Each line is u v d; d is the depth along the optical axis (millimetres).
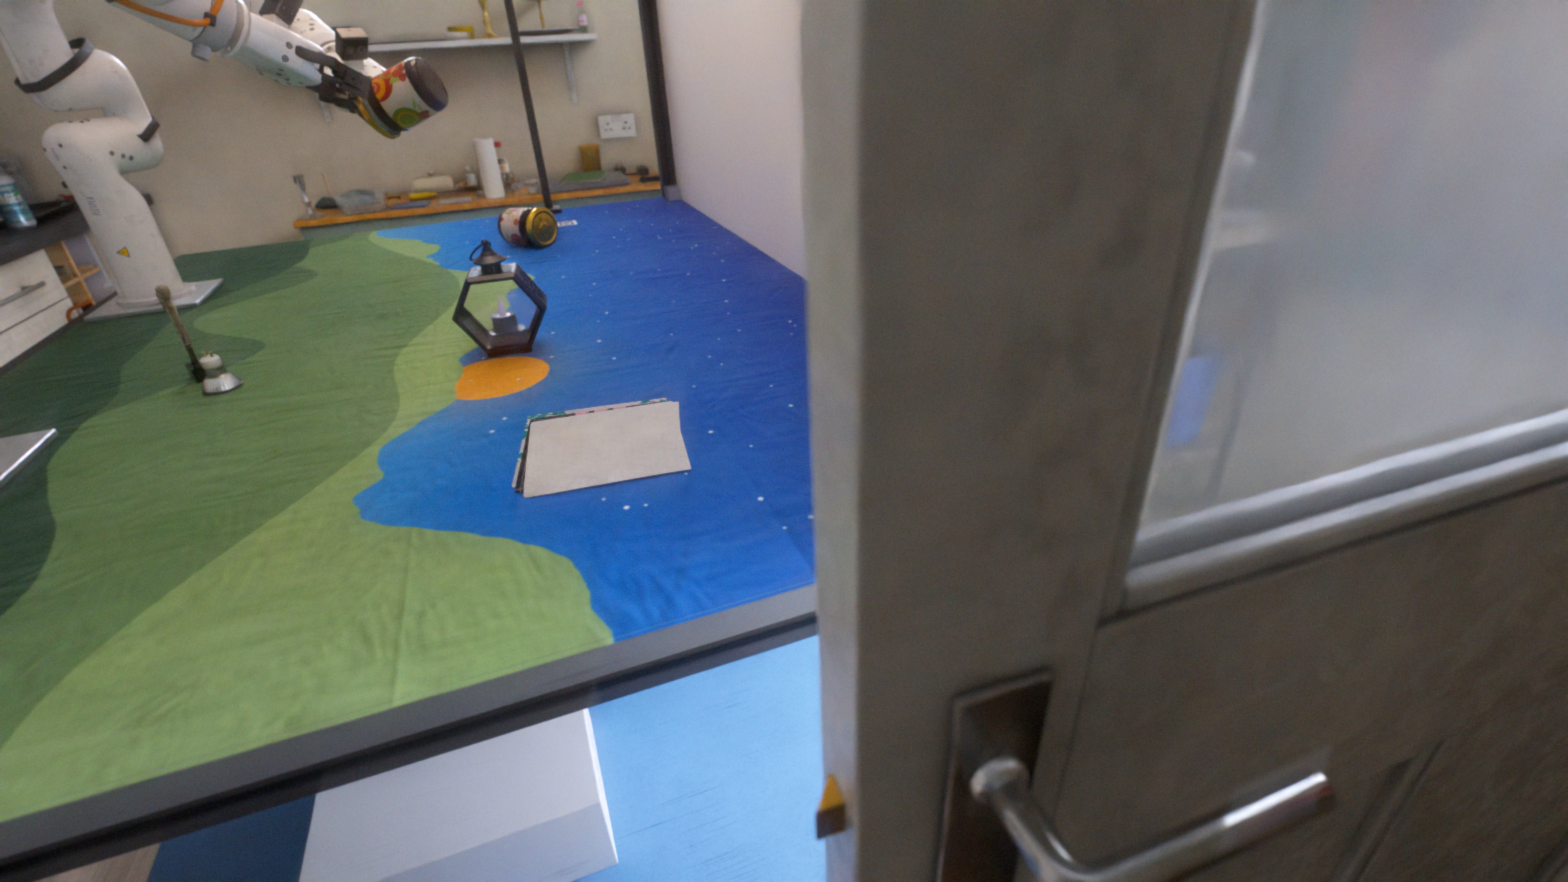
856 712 252
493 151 2558
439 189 2753
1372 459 2316
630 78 2904
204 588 597
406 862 908
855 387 191
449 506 691
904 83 157
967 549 231
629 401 879
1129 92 175
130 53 2396
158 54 2420
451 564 611
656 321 1133
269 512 696
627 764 1191
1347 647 347
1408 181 243
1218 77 185
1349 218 3818
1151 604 286
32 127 2401
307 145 2669
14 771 444
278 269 1555
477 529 655
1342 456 2341
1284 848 478
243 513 697
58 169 1214
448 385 949
